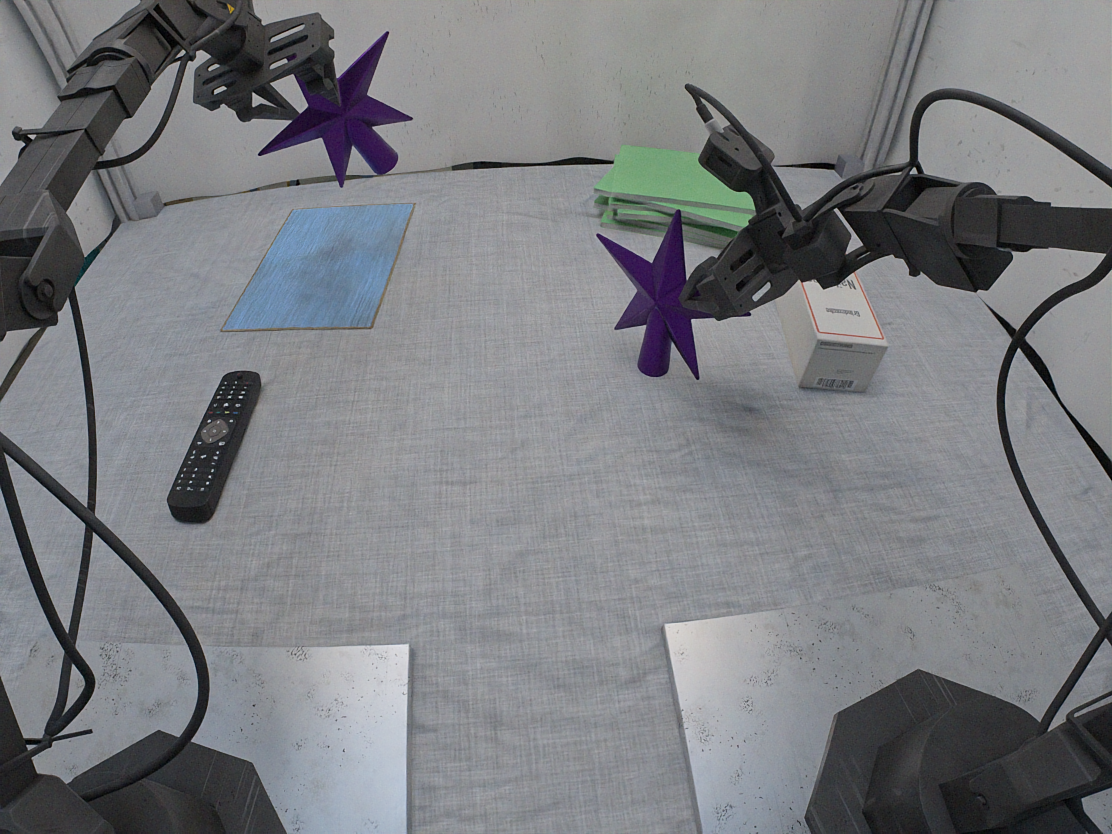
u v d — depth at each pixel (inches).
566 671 18.07
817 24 33.19
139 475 22.62
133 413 24.90
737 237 18.33
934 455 23.63
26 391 25.90
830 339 23.89
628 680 17.88
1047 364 27.56
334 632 18.72
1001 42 26.45
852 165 39.37
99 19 28.07
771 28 33.20
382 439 24.05
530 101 36.72
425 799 15.44
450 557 20.65
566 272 31.50
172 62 14.11
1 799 8.17
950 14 29.71
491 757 16.31
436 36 32.95
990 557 20.32
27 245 9.18
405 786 15.21
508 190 37.46
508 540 21.12
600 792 15.67
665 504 22.14
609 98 37.12
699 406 25.34
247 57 17.45
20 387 26.10
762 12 32.43
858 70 36.15
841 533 21.24
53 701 15.74
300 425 24.50
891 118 36.41
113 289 31.46
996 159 28.79
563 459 23.47
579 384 26.12
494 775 15.97
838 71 36.20
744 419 24.88
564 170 39.38
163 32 13.59
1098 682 16.69
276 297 30.20
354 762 15.57
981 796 10.35
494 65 34.96
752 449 23.84
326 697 16.79
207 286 31.17
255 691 16.75
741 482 22.78
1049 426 24.77
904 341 28.44
